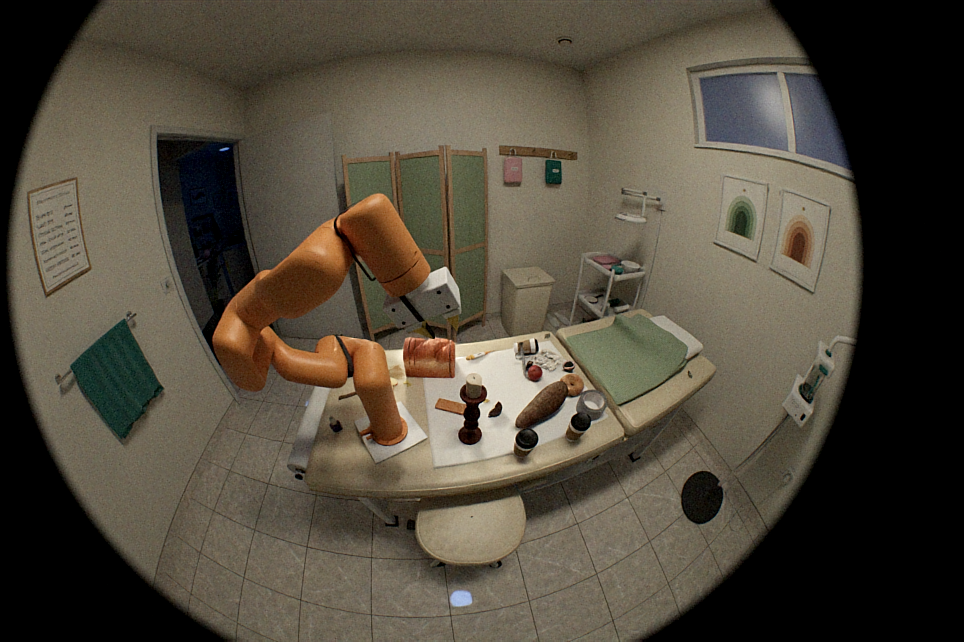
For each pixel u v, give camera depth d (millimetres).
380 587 378
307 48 1173
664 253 1220
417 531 449
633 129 1282
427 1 871
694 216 918
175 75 614
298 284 256
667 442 785
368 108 1685
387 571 468
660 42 663
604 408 592
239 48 832
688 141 824
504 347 1050
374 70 1563
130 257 589
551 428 620
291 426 1251
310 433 699
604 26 820
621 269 1374
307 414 780
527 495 821
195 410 873
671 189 1075
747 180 464
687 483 449
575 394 708
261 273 322
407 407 771
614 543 391
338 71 1528
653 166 1193
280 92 1520
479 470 526
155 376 610
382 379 534
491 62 1594
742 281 580
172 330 868
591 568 316
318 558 468
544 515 687
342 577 397
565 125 1824
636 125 1238
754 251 486
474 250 1991
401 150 1839
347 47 1311
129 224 572
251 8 531
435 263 1927
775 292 342
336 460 552
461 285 2004
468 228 1886
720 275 746
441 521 479
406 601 315
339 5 787
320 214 1798
